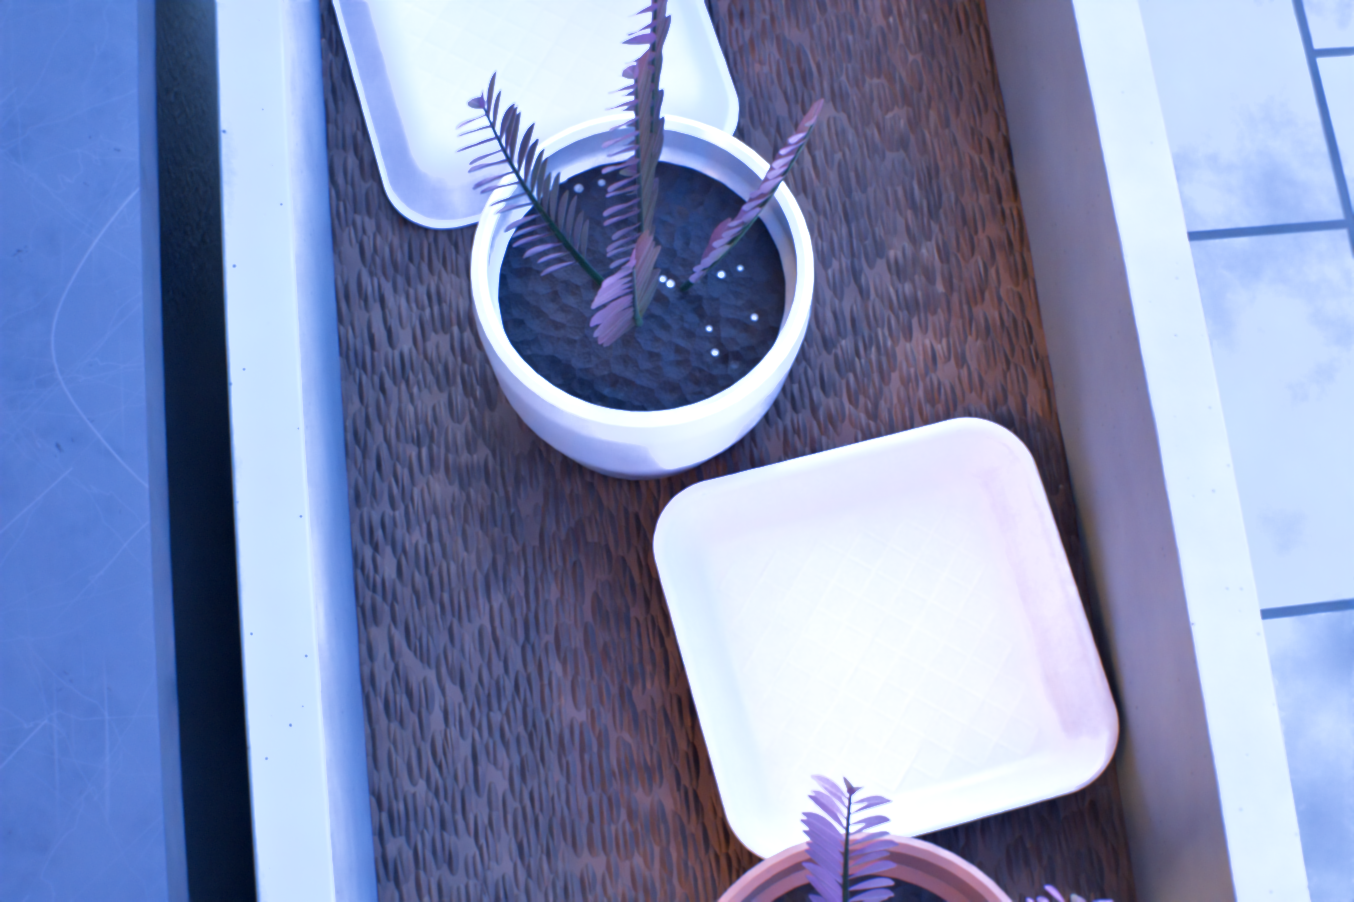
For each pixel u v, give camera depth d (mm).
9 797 641
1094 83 797
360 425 875
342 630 804
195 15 1101
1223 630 734
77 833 640
